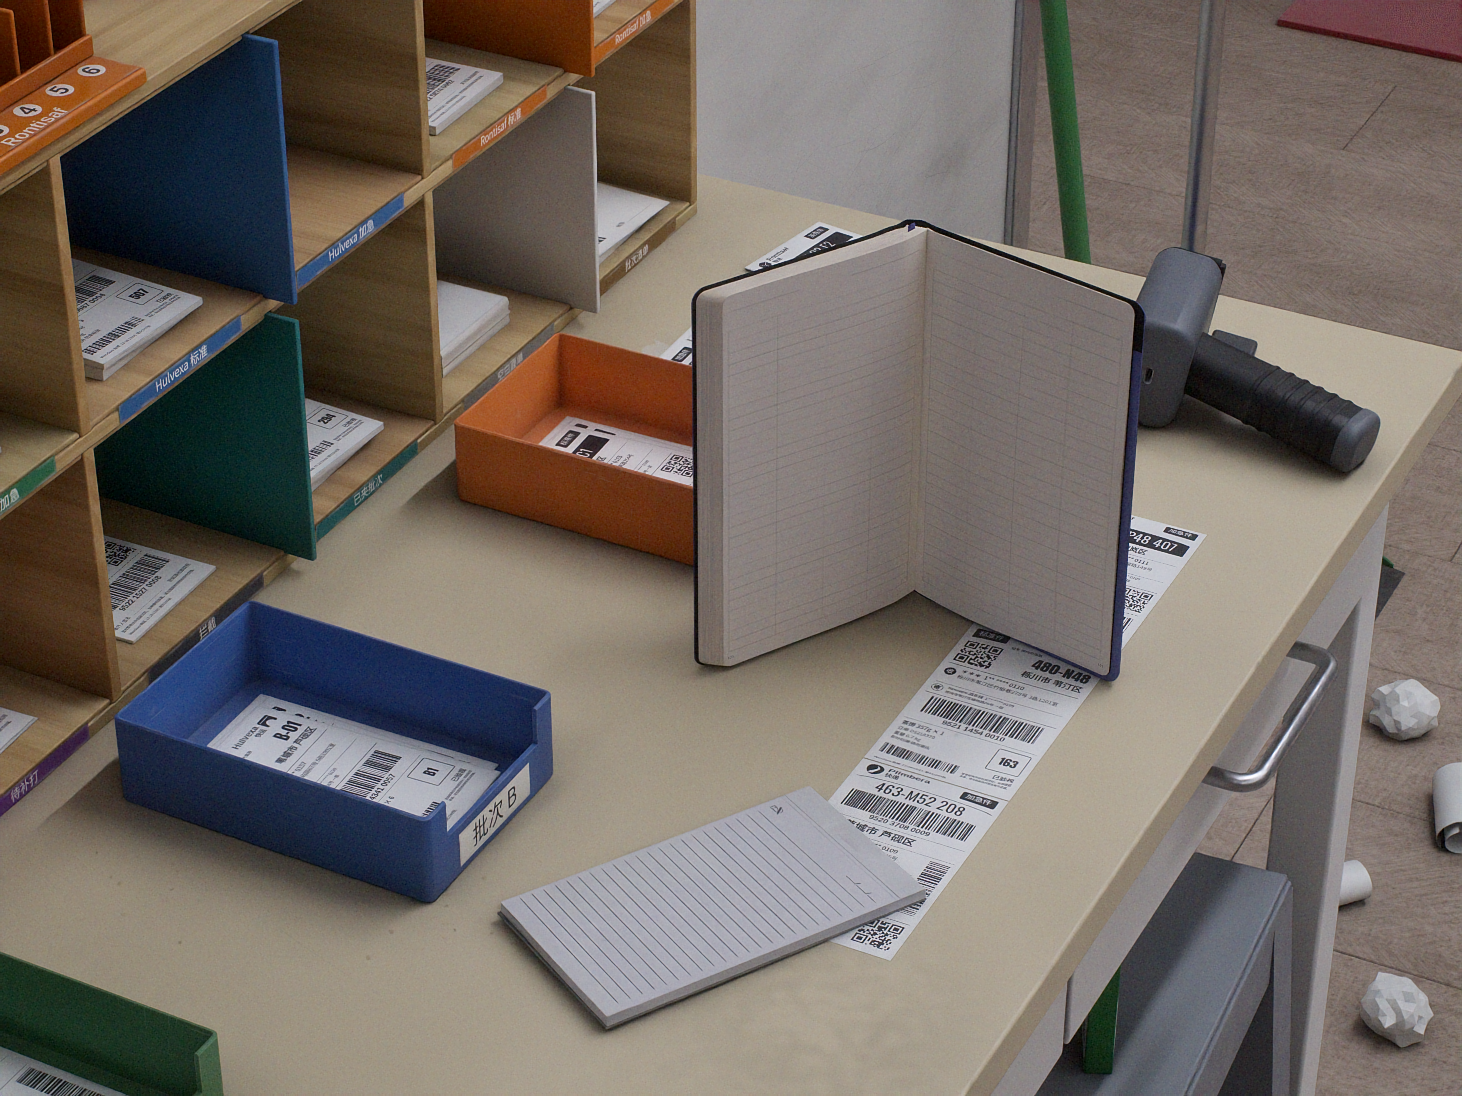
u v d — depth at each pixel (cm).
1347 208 376.5
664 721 163.3
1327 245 369.1
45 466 152.9
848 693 165.3
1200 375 184.4
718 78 250.4
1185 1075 189.5
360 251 181.7
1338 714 203.1
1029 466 162.9
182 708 160.2
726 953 147.3
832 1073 142.0
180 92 162.3
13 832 155.8
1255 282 361.8
